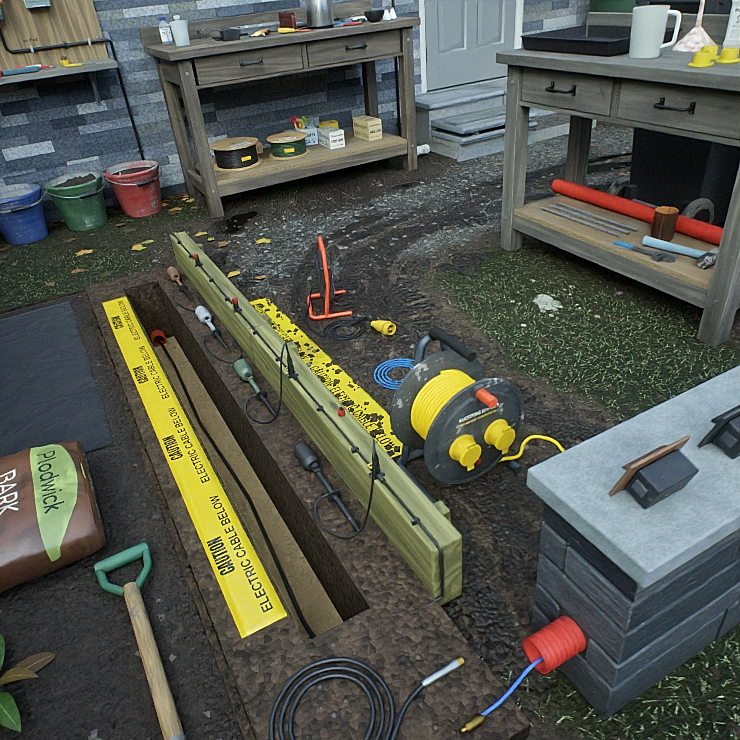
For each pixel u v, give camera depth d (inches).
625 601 36.62
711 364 77.71
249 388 78.87
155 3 139.25
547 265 106.23
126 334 93.78
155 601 55.45
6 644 53.00
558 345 84.70
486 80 190.23
